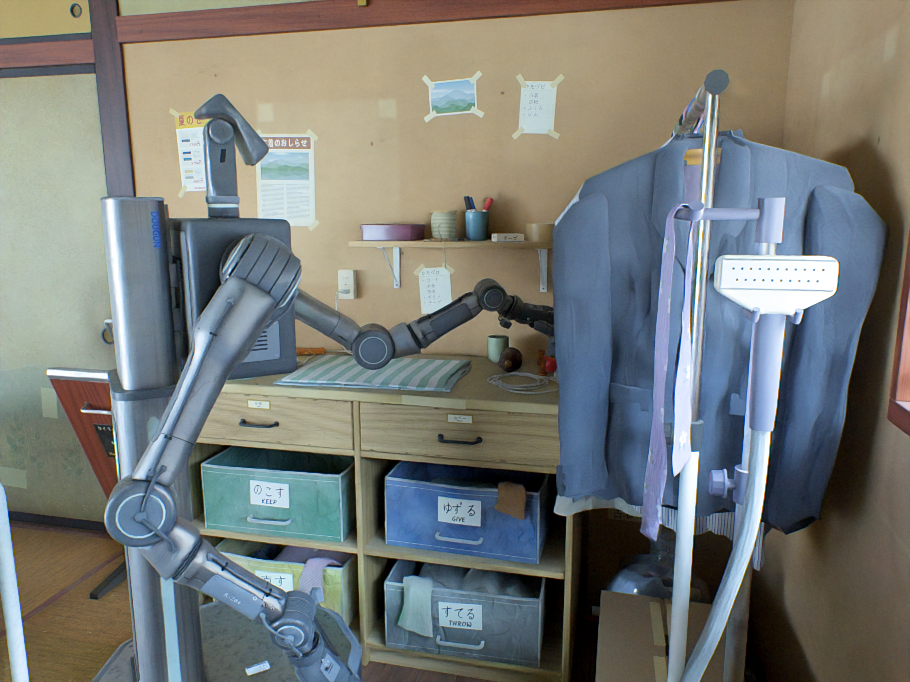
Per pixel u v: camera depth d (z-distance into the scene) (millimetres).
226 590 1128
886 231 1027
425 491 1806
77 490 2721
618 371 1312
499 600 1775
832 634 1292
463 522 1784
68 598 2256
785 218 1095
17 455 2763
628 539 2128
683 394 984
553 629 1953
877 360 1124
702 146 1164
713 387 1208
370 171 2183
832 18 1466
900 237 1053
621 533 2132
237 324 1092
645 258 1231
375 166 2176
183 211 2371
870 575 1116
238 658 1548
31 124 2467
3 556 897
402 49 2089
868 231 1032
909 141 1036
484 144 2081
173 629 1334
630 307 1259
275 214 2287
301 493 1879
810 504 1134
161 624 1321
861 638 1145
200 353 1091
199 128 2298
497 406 1663
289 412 1822
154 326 1243
